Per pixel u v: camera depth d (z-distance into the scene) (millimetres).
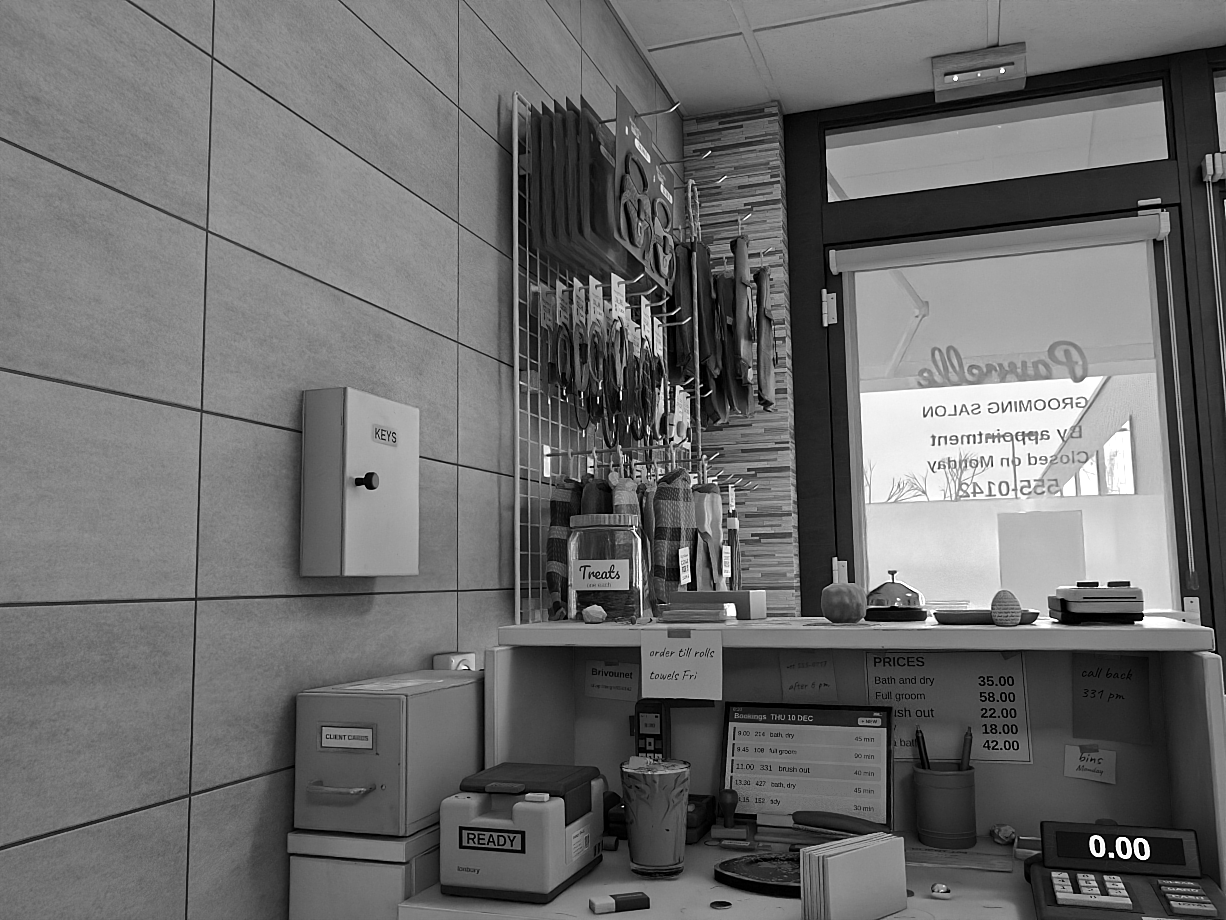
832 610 1399
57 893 933
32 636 923
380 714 1207
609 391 2159
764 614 1590
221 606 1155
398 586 1509
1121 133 3306
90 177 1012
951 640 1239
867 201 3123
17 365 923
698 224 2574
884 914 1083
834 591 1402
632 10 2634
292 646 1270
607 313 2053
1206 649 1152
